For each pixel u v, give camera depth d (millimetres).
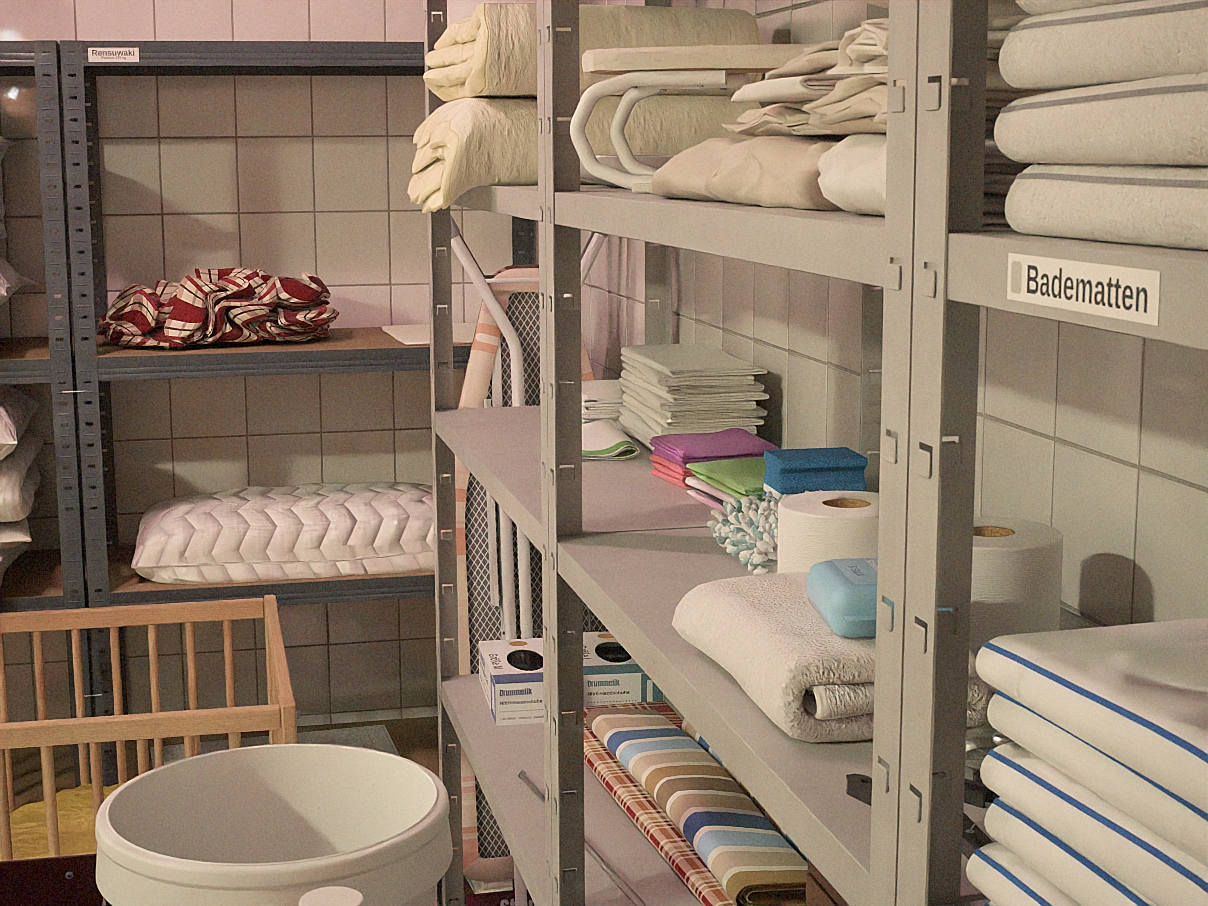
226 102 3422
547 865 1963
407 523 3273
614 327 3304
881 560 949
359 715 3684
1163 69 696
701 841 2002
